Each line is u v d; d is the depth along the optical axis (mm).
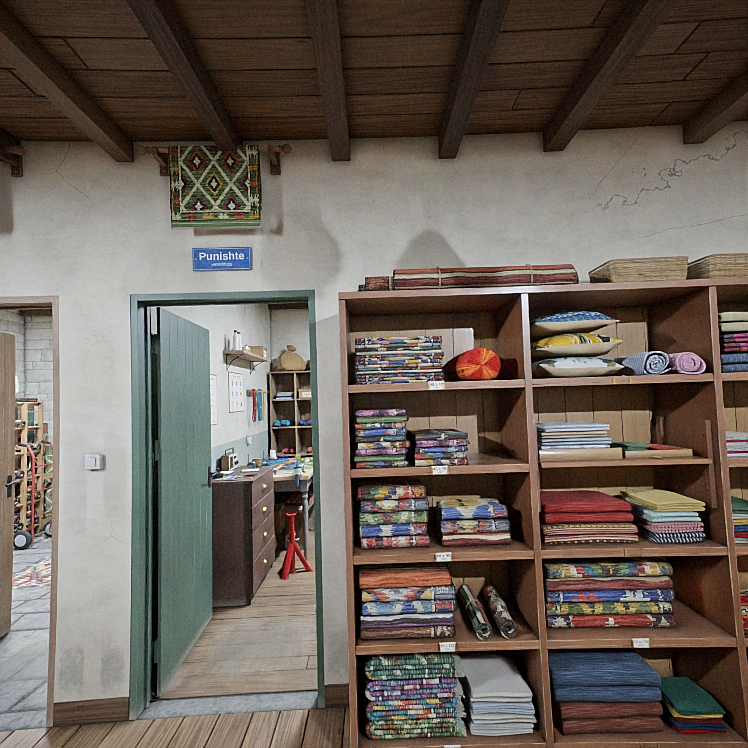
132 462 2433
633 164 2525
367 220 2498
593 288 2037
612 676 2005
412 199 2506
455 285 2075
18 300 2463
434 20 1766
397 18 1751
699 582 2190
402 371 2111
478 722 2015
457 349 2462
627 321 2477
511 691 2040
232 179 2394
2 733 2355
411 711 2004
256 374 5669
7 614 3356
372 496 2072
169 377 2727
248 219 2388
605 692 2005
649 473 2444
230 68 1978
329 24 1615
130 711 2380
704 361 2093
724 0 1760
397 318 2466
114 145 2342
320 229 2493
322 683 2394
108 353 2453
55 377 2448
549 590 2068
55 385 2446
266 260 2483
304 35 1815
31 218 2480
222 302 2556
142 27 1769
